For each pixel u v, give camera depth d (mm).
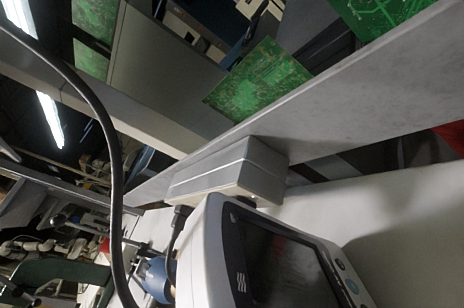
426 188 185
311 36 497
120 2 576
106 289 836
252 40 843
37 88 388
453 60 106
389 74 121
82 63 871
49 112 4779
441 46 102
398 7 218
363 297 170
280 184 217
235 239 129
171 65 702
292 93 158
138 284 608
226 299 97
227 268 109
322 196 269
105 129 144
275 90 361
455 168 175
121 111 420
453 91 120
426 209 178
